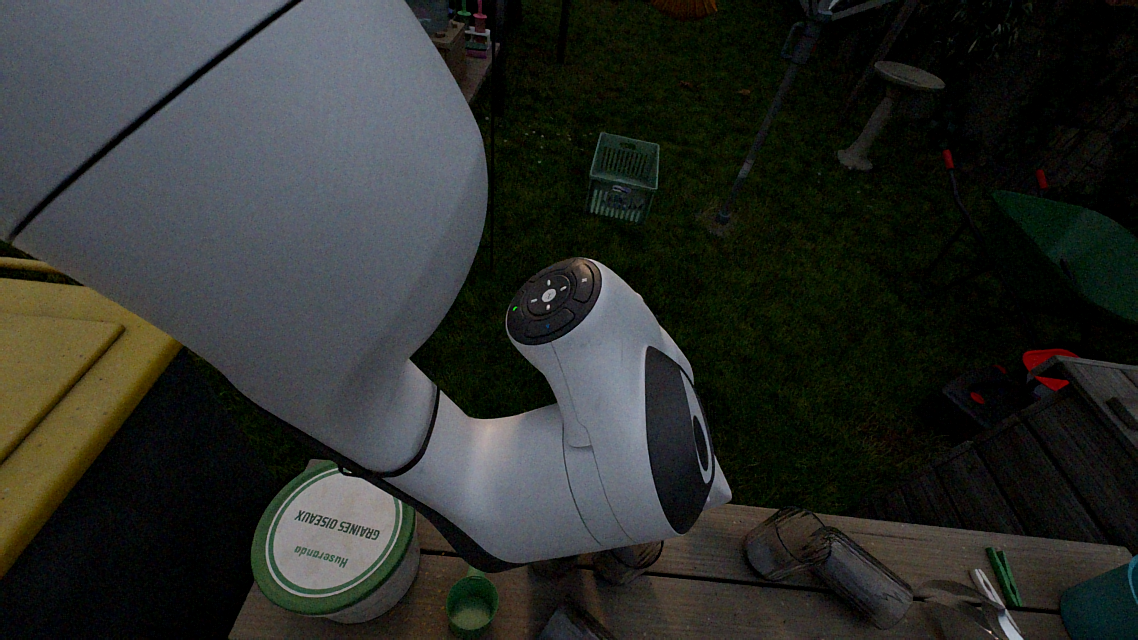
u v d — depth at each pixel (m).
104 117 0.071
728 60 4.738
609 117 3.325
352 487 0.423
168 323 0.106
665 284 2.156
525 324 0.265
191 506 0.671
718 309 2.090
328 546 0.387
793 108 4.072
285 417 0.168
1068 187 2.870
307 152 0.086
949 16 3.899
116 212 0.079
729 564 0.566
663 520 0.233
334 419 0.167
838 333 2.069
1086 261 2.044
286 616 0.468
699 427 0.272
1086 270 2.029
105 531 0.526
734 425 1.669
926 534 0.632
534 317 0.264
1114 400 0.836
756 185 2.963
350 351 0.119
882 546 0.611
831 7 1.830
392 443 0.212
